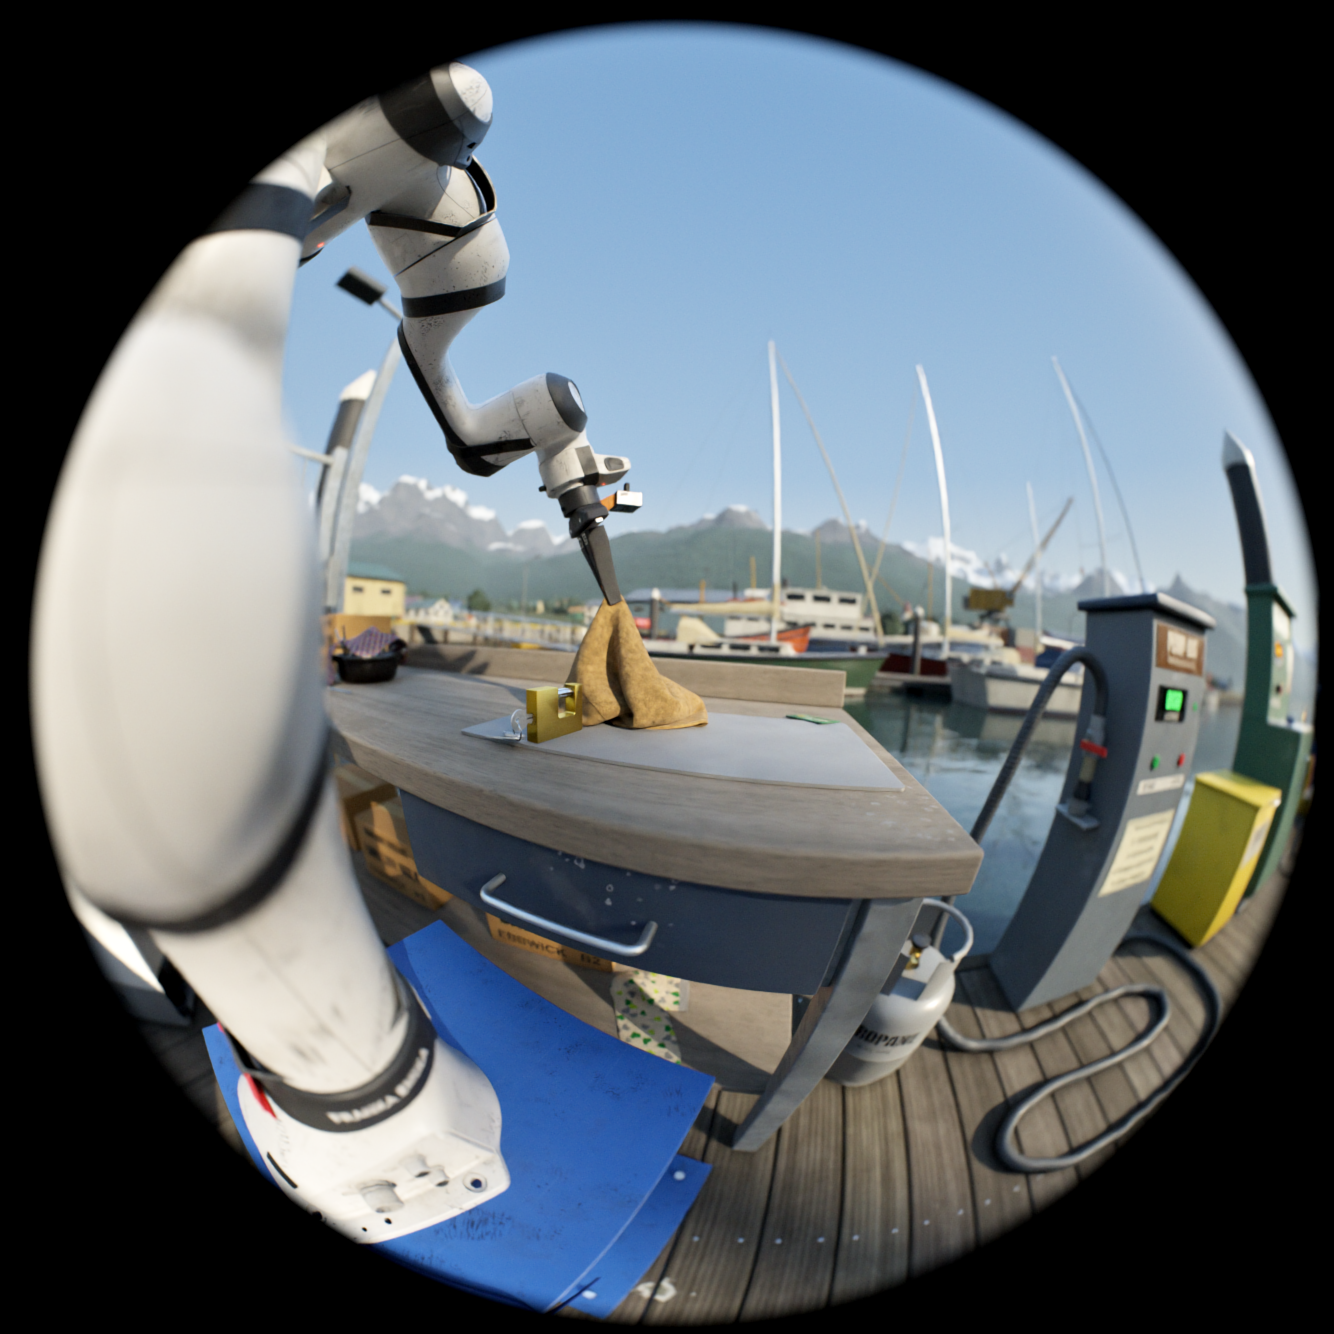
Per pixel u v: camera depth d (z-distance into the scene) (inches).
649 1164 3.50
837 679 29.75
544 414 13.75
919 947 18.21
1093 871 15.73
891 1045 14.89
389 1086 2.15
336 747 13.78
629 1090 6.08
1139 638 14.32
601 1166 3.27
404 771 11.97
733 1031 17.16
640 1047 15.61
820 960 9.20
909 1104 12.35
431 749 13.52
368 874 26.43
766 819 10.19
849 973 9.16
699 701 22.74
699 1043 16.20
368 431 43.86
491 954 21.94
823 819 10.07
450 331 8.12
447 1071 3.90
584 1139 4.11
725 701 30.90
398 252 3.87
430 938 10.72
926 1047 18.28
